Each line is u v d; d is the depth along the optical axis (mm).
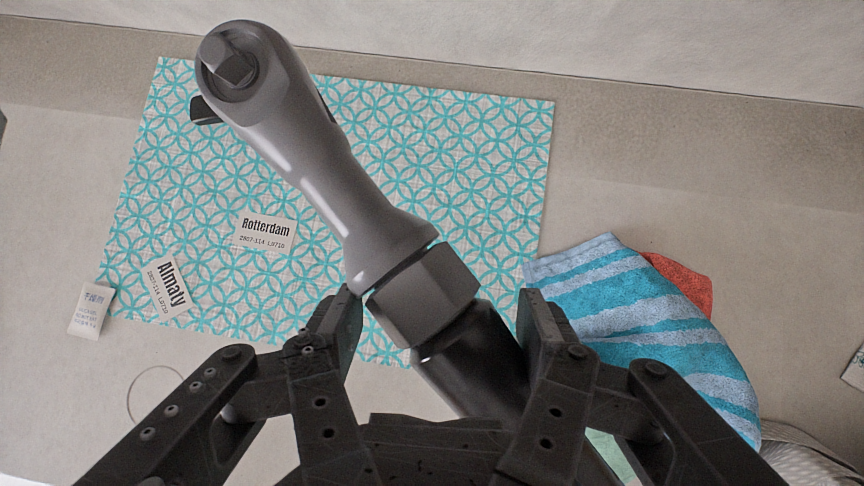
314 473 67
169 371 438
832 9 325
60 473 427
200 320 443
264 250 451
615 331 376
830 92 423
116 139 487
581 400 86
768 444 368
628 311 370
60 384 443
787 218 422
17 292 464
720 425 86
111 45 509
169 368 438
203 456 90
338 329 122
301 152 137
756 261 417
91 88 501
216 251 454
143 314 448
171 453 80
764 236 420
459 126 460
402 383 420
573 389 90
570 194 441
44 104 502
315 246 448
